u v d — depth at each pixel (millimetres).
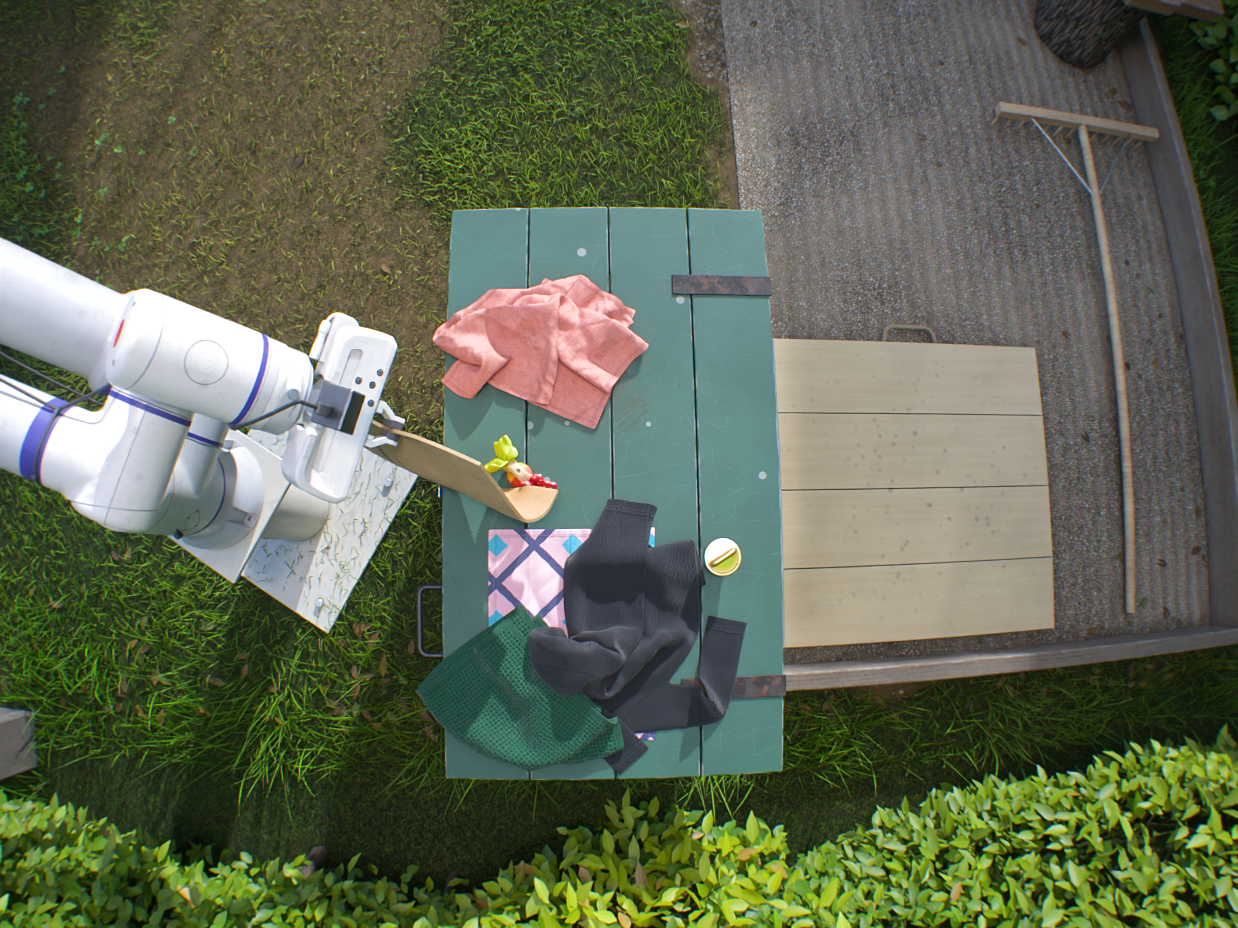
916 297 1662
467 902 1119
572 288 1055
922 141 1719
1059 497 1608
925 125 1725
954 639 1562
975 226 1691
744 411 1050
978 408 1602
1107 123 1644
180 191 1674
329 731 1521
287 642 1542
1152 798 953
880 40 1758
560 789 1515
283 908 981
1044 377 1645
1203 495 1615
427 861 1488
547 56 1733
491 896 1157
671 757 987
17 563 1548
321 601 1534
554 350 1012
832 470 1578
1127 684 1556
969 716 1545
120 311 862
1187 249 1628
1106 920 800
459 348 1022
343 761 1466
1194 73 1794
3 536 1556
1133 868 898
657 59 1722
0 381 643
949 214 1693
